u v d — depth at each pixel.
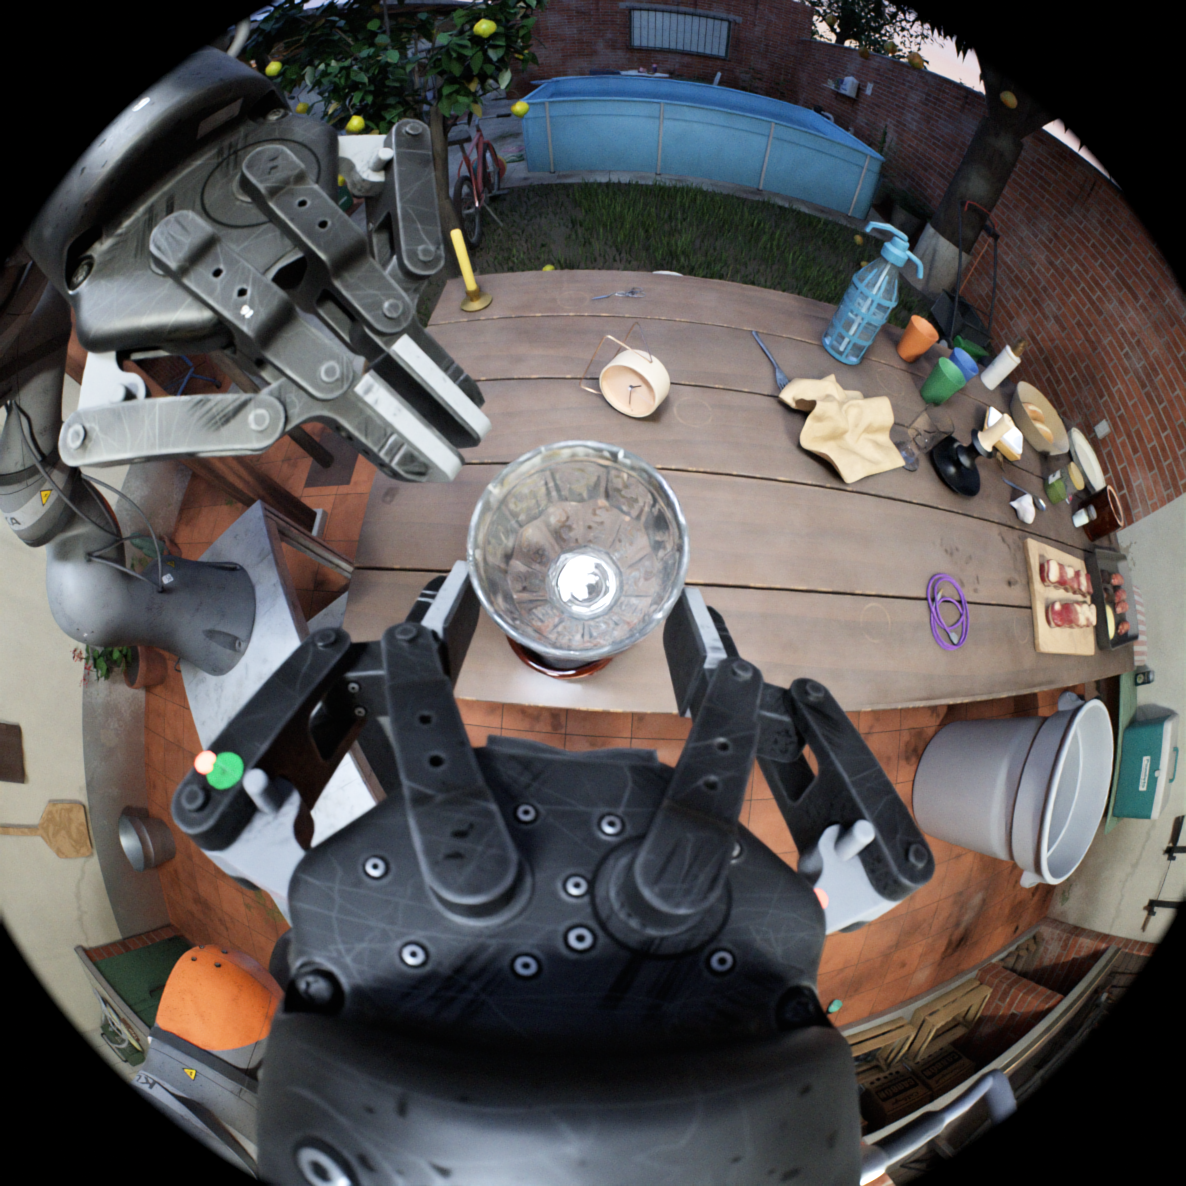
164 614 0.451
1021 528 0.593
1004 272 1.259
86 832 0.646
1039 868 0.465
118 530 0.363
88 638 0.295
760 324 0.711
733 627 0.570
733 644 0.114
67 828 0.527
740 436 0.643
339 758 0.083
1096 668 0.495
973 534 0.591
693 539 0.602
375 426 0.091
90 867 0.593
